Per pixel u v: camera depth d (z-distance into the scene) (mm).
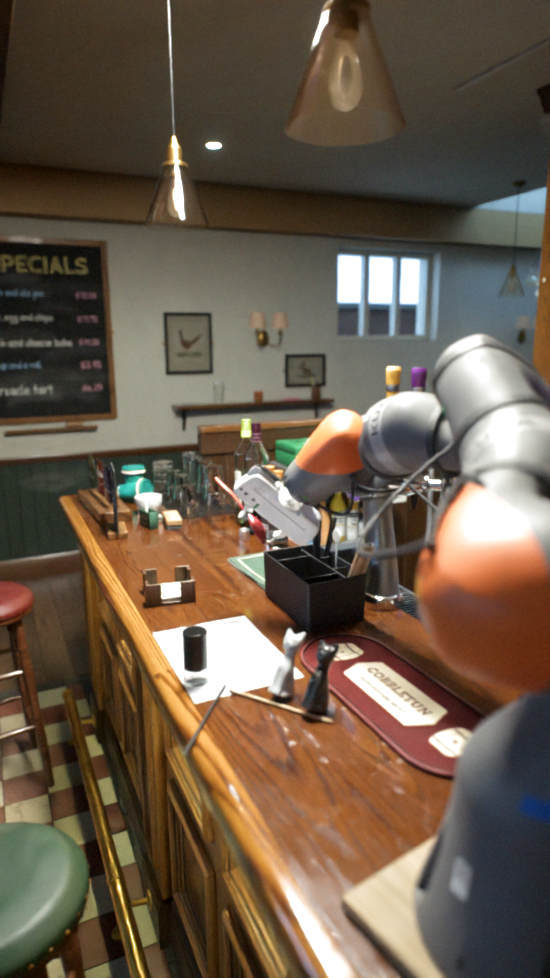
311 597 1343
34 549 4534
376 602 1464
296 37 2304
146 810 1815
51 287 4231
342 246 5045
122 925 1626
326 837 800
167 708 1111
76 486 4567
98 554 1873
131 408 4616
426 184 4509
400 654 1264
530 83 2737
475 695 1116
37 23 2187
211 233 4601
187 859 1607
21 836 1167
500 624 514
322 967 636
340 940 663
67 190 4036
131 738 2190
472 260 5580
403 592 1652
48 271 4204
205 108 3000
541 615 504
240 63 2516
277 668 1103
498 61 2517
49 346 4299
